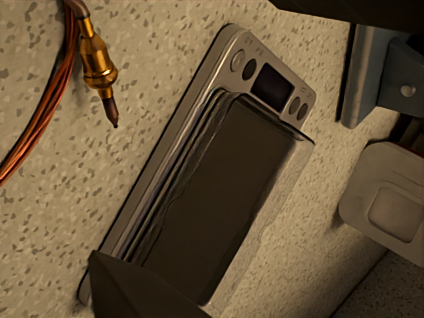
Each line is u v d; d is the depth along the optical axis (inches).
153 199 10.78
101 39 8.07
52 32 7.97
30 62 7.91
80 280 10.93
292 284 20.12
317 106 15.32
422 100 15.75
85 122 9.20
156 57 9.77
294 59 13.30
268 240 16.82
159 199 10.78
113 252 10.77
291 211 17.16
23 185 8.81
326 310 24.95
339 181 19.09
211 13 10.35
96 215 10.43
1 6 7.22
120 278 3.26
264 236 16.48
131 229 10.77
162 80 10.15
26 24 7.60
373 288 26.88
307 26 13.08
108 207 10.59
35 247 9.61
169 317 3.09
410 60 15.33
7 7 7.29
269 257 17.45
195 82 10.71
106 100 8.49
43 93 8.32
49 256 9.97
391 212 19.32
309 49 13.62
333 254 22.15
